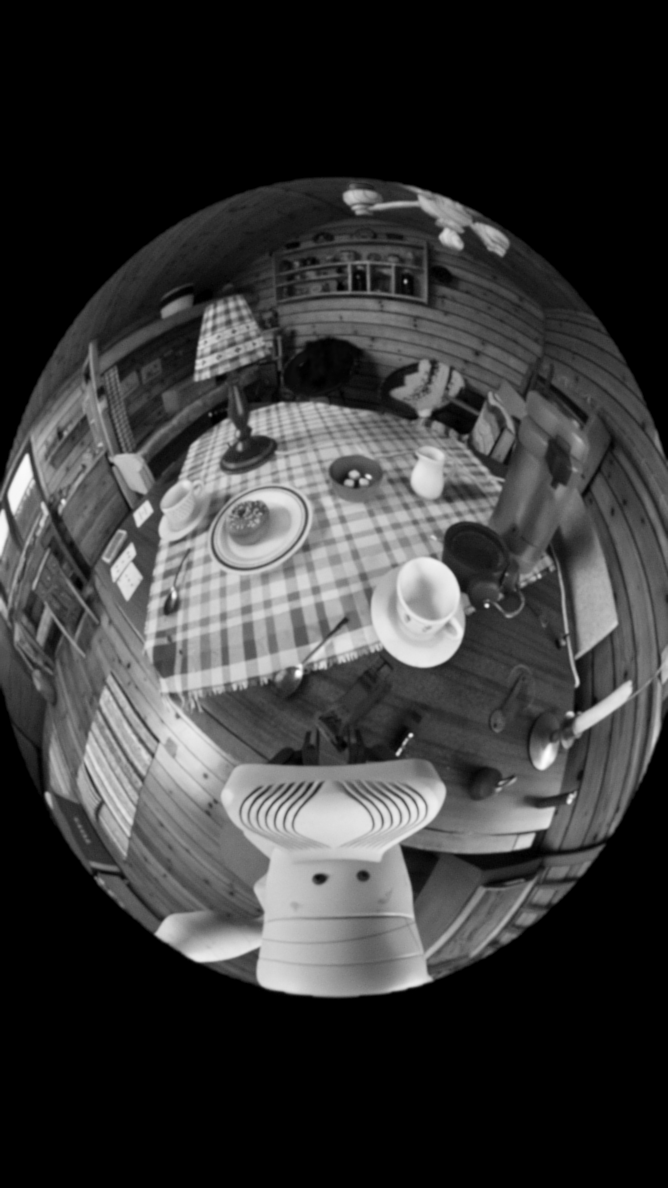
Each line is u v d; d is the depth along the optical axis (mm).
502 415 678
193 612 363
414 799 73
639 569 247
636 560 269
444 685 301
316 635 343
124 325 656
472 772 236
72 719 738
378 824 69
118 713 878
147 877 330
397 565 399
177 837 600
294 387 1935
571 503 482
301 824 68
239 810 68
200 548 433
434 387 1618
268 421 707
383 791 73
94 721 802
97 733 767
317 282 1375
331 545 422
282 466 553
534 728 243
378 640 337
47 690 622
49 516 738
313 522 451
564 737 177
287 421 694
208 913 94
